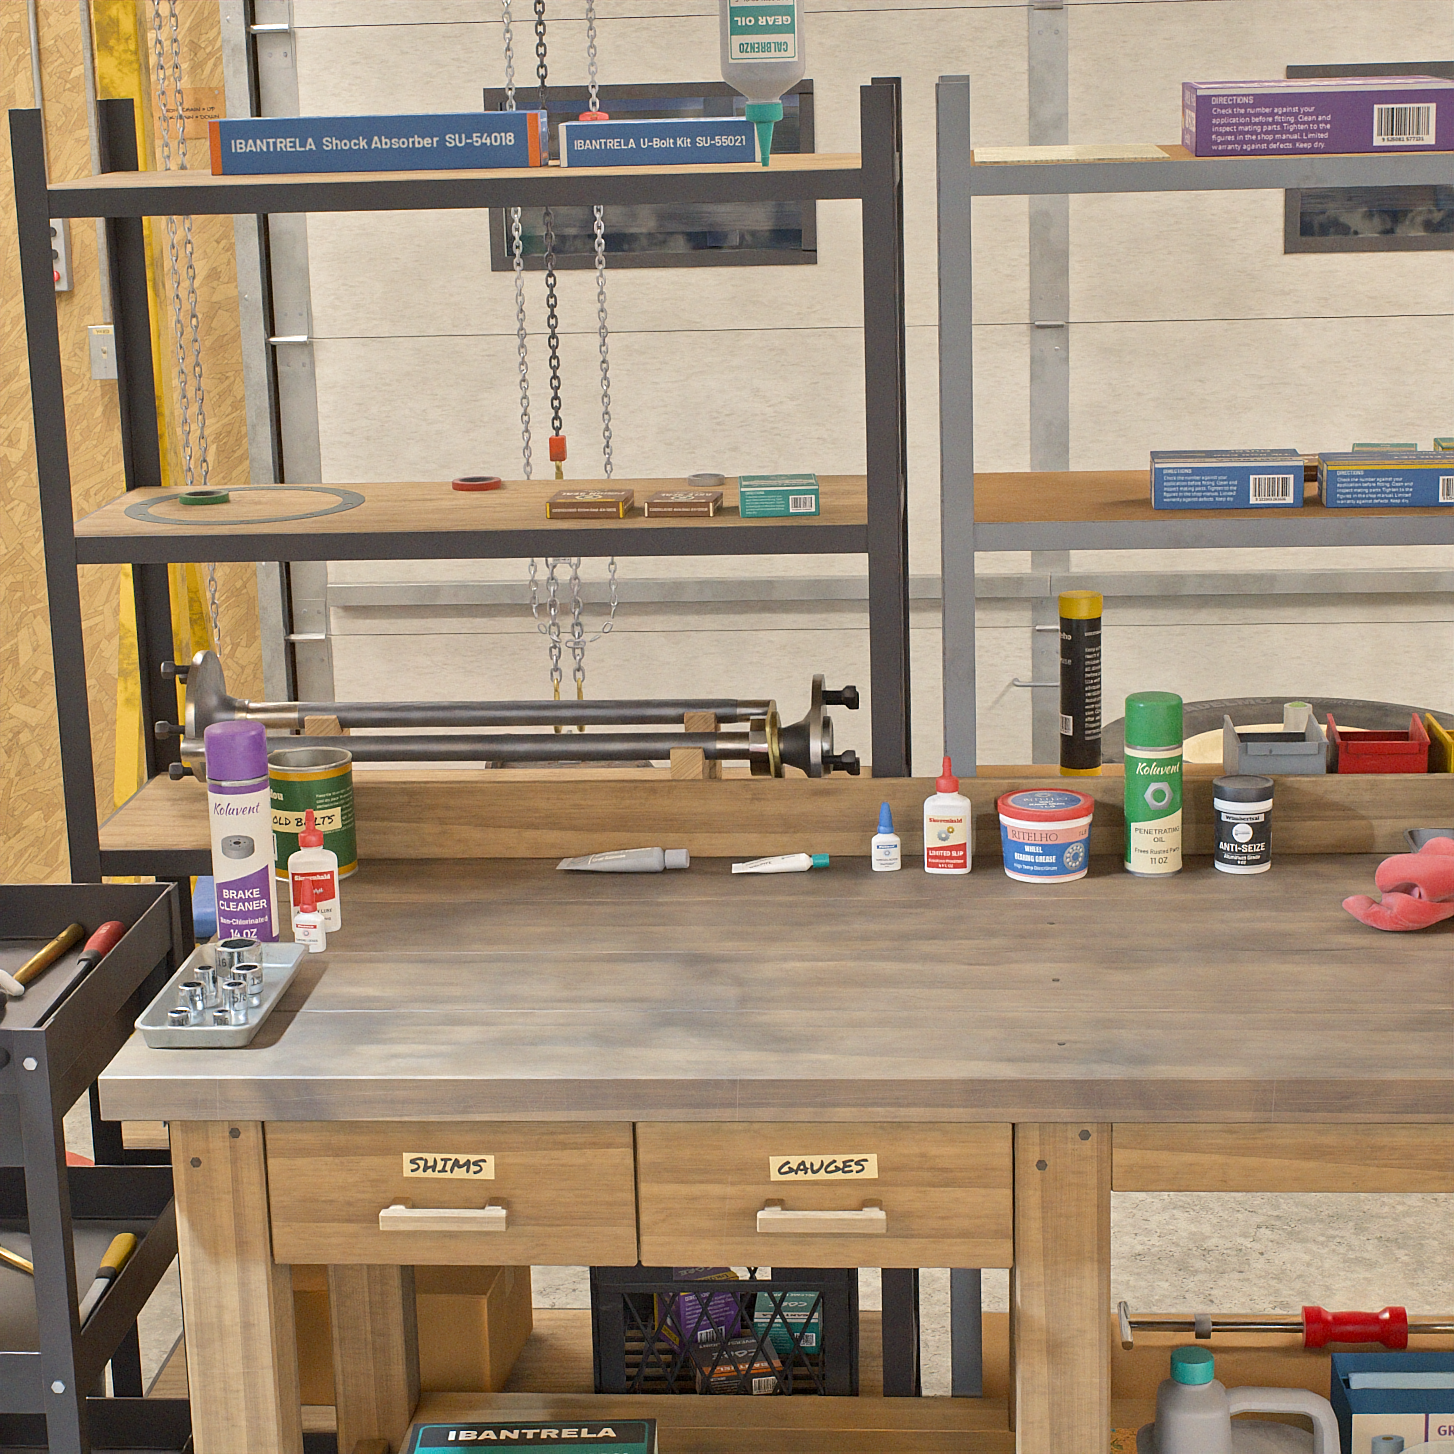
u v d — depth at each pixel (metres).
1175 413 5.895
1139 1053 2.768
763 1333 3.679
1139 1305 4.302
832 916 3.216
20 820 6.345
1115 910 3.207
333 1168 2.849
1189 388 5.882
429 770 3.896
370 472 6.056
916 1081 2.725
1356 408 5.864
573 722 3.757
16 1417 3.663
